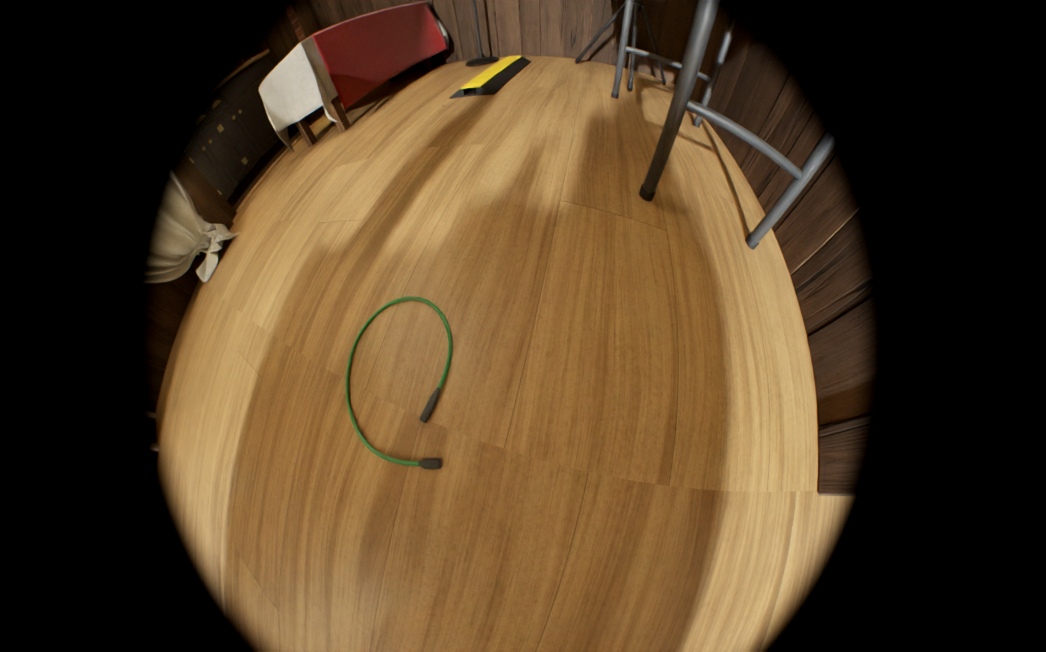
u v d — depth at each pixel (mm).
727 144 517
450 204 424
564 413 273
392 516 241
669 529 206
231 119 619
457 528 234
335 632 165
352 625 175
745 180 446
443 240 388
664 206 389
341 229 450
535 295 332
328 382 313
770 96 234
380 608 191
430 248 384
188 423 306
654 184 359
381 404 295
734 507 195
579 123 536
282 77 414
